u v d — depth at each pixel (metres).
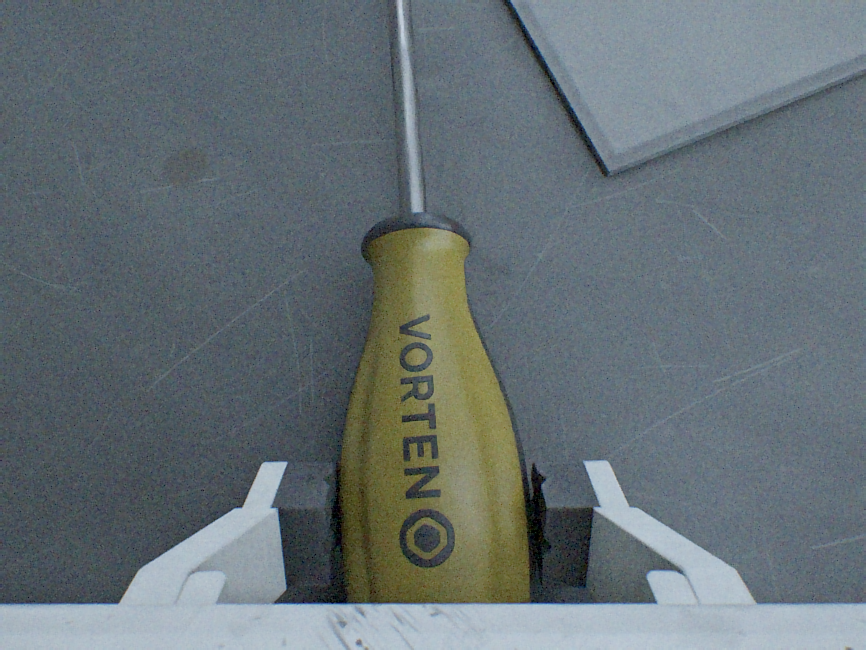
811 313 0.154
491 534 0.115
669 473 0.146
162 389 0.166
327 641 0.076
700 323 0.156
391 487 0.116
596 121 0.174
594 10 0.186
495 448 0.122
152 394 0.166
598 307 0.160
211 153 0.188
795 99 0.171
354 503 0.122
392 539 0.114
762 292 0.157
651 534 0.106
